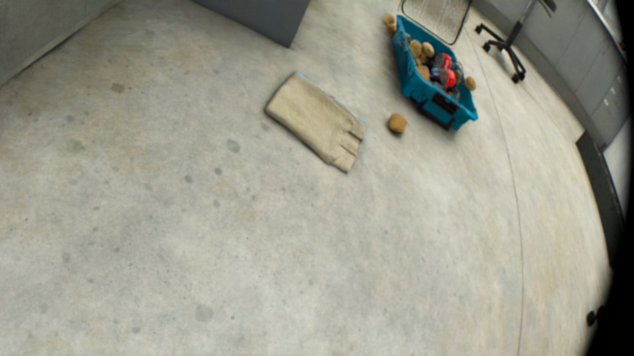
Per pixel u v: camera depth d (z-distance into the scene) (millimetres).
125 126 666
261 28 871
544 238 448
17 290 477
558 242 422
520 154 666
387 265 487
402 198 574
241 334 438
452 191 580
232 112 699
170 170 610
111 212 559
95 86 727
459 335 371
